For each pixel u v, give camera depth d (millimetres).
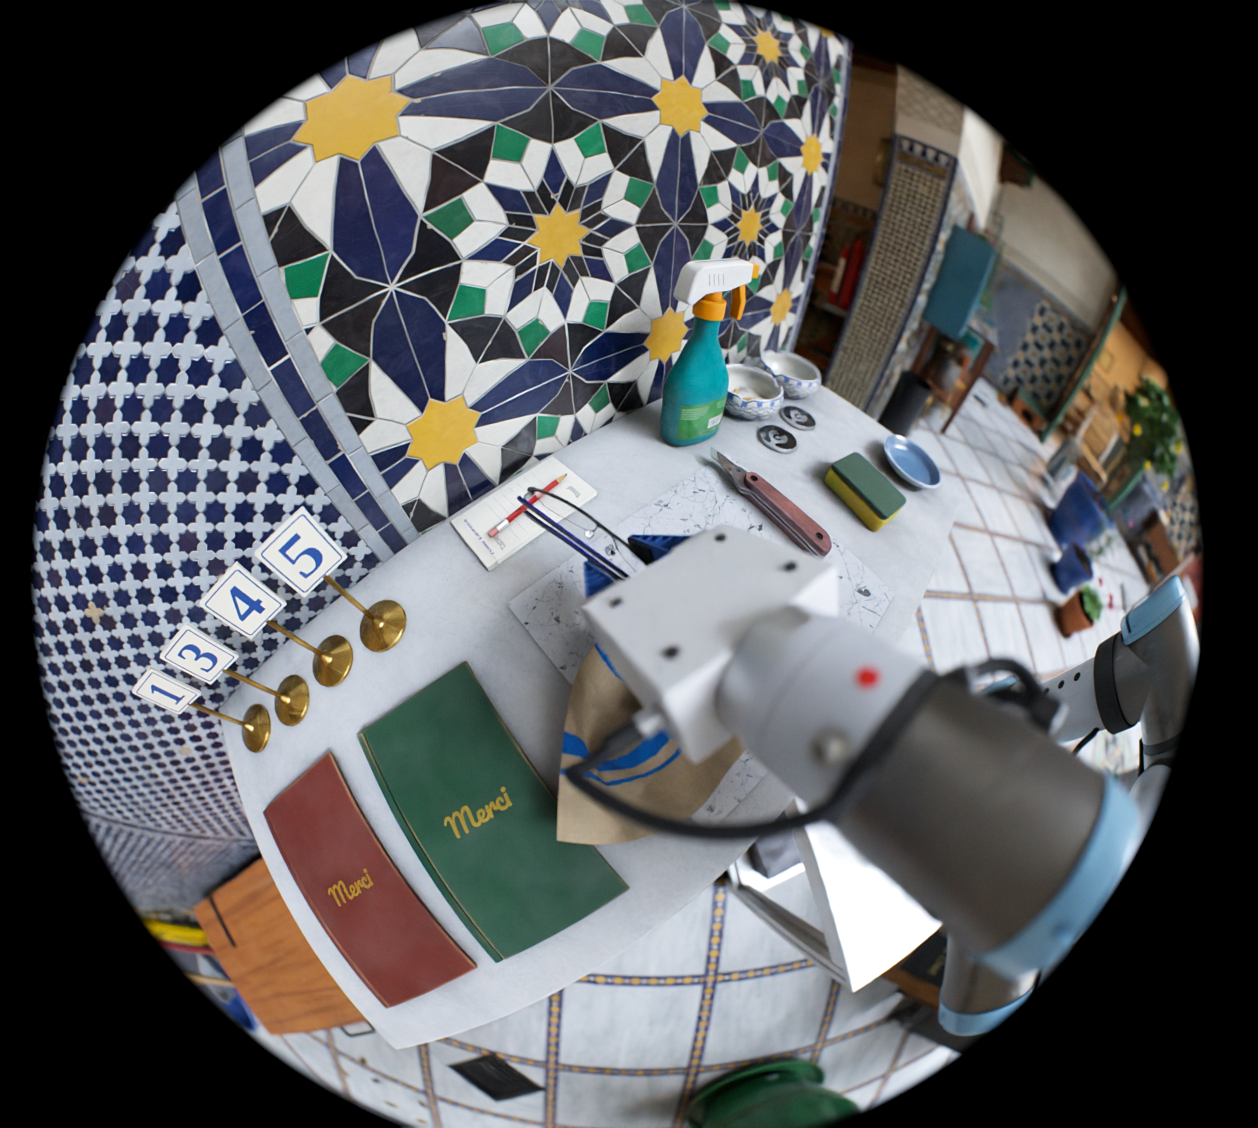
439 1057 400
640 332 382
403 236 159
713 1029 536
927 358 2316
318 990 262
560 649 313
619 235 264
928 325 1500
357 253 147
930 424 1973
